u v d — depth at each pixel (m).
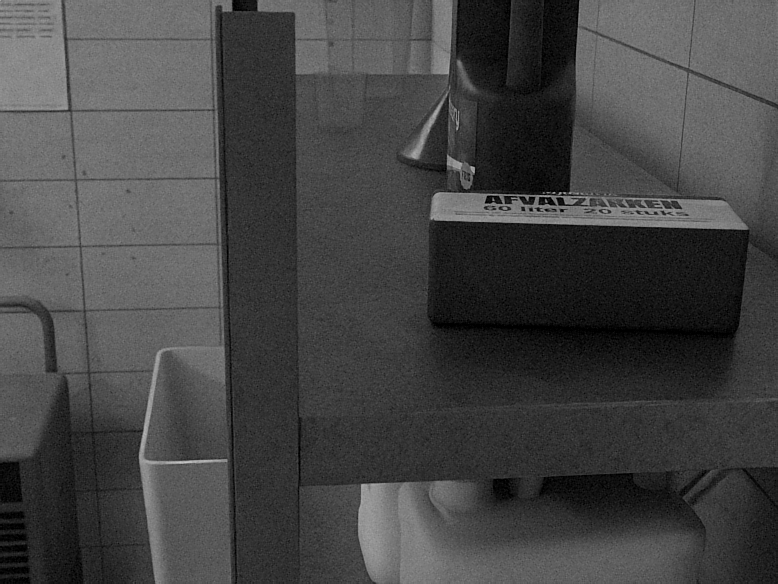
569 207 0.737
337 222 0.963
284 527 0.622
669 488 0.819
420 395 0.634
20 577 2.331
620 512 0.778
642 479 0.811
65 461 2.559
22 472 2.262
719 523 1.057
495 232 0.714
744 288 0.817
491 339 0.716
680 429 0.635
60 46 2.506
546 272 0.720
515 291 0.725
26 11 2.476
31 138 2.561
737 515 1.017
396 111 1.453
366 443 0.616
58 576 2.433
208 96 2.576
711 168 1.057
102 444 2.801
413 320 0.745
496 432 0.623
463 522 0.761
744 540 1.004
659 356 0.693
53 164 2.583
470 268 0.722
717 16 1.036
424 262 0.862
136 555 2.903
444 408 0.619
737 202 1.003
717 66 1.038
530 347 0.704
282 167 0.562
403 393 0.637
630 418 0.629
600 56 1.376
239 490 0.612
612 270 0.717
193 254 2.683
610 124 1.344
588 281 0.720
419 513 0.787
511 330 0.731
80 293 2.681
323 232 0.934
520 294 0.725
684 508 0.791
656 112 1.194
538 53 0.856
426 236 0.928
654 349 0.704
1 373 2.718
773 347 0.710
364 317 0.749
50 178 2.592
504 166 0.875
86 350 2.724
